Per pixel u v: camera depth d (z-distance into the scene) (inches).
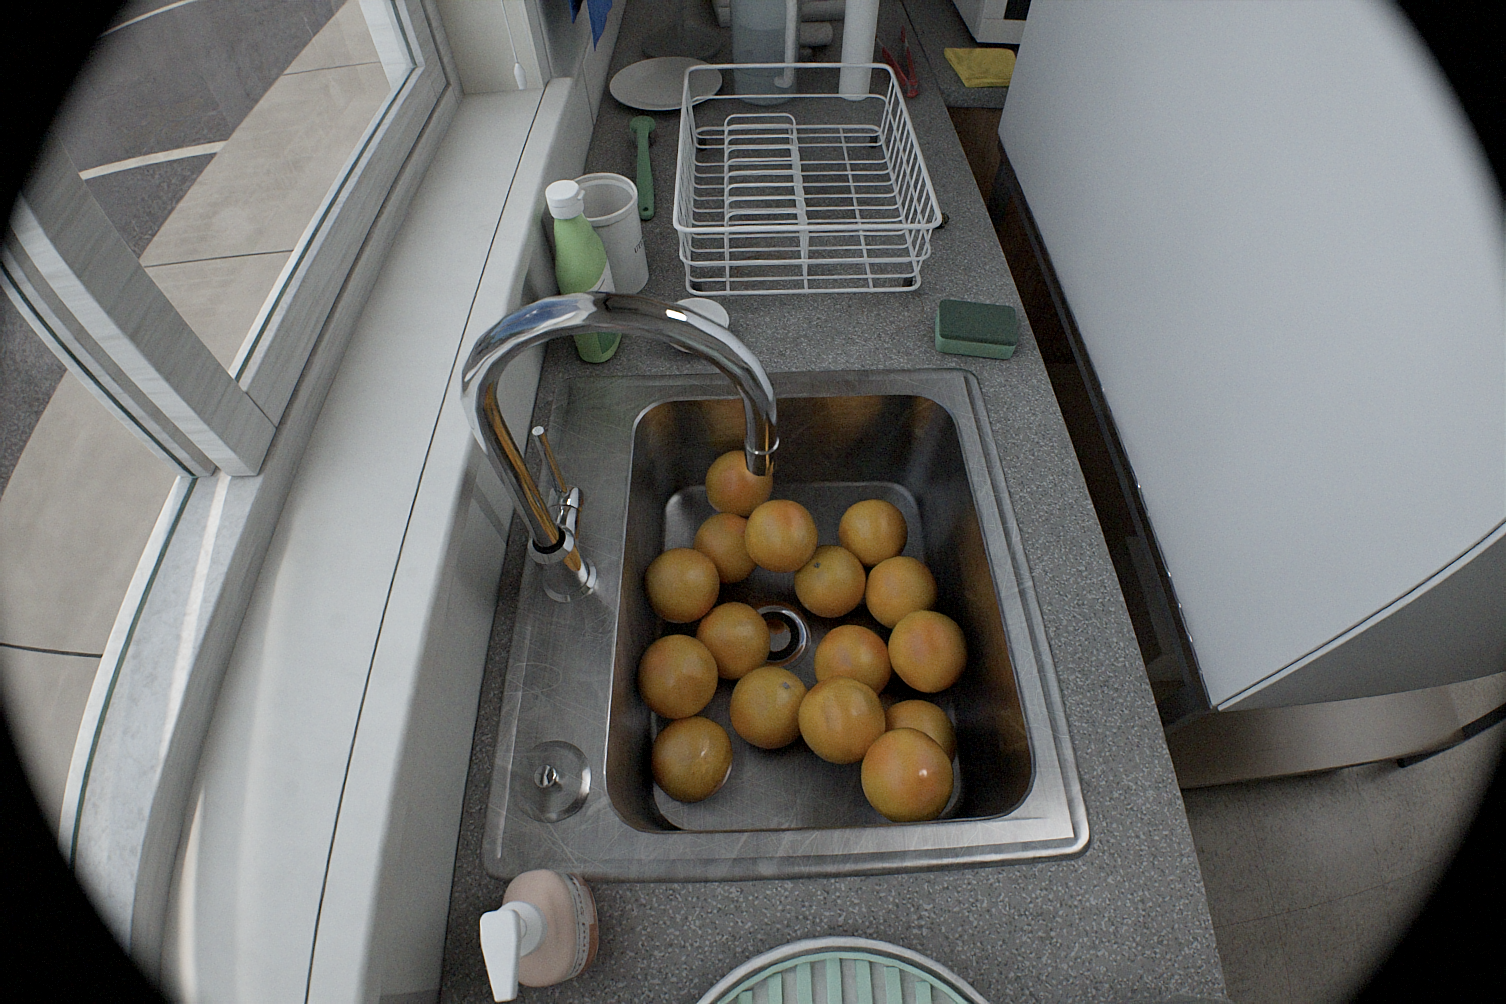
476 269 25.48
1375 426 18.07
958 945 19.76
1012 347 32.43
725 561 31.39
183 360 15.77
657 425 32.58
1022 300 68.12
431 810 19.92
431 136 29.68
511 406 28.81
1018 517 28.22
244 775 15.31
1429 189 15.35
